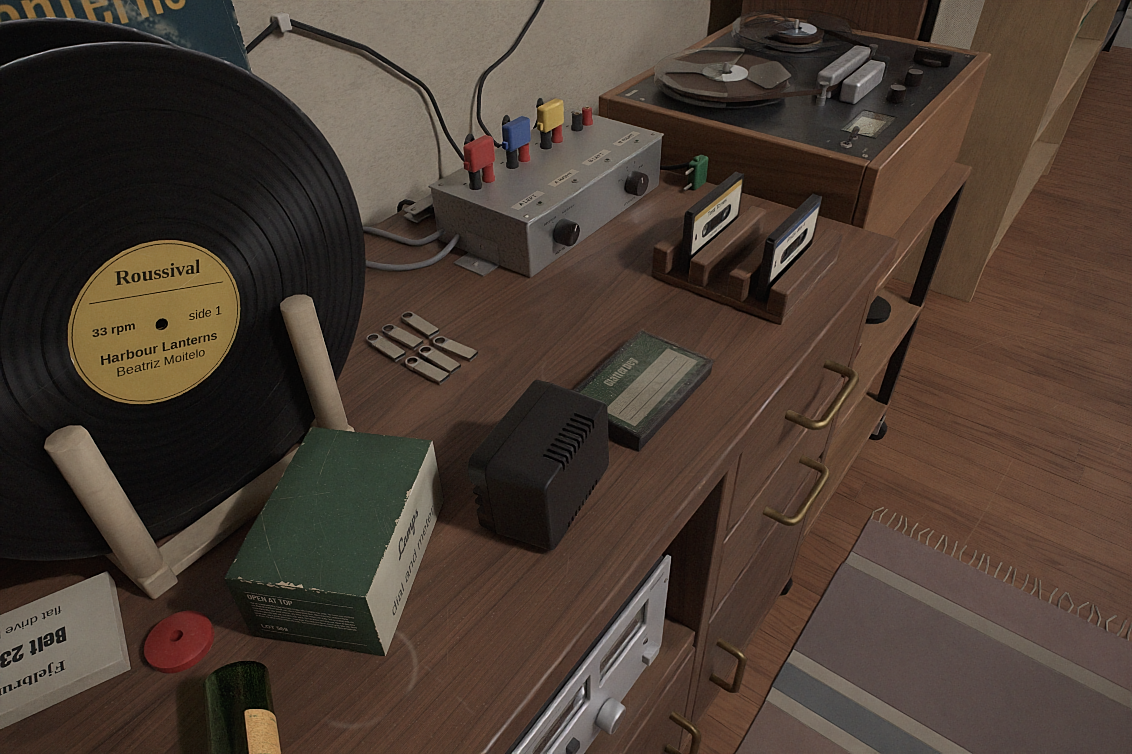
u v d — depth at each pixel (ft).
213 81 1.353
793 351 2.143
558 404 1.671
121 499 1.435
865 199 2.726
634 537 1.673
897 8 3.791
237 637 1.509
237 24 1.672
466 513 1.732
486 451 1.570
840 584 4.210
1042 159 7.355
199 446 1.630
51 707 1.409
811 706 3.700
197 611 1.531
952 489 4.723
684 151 3.076
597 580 1.592
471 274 2.469
